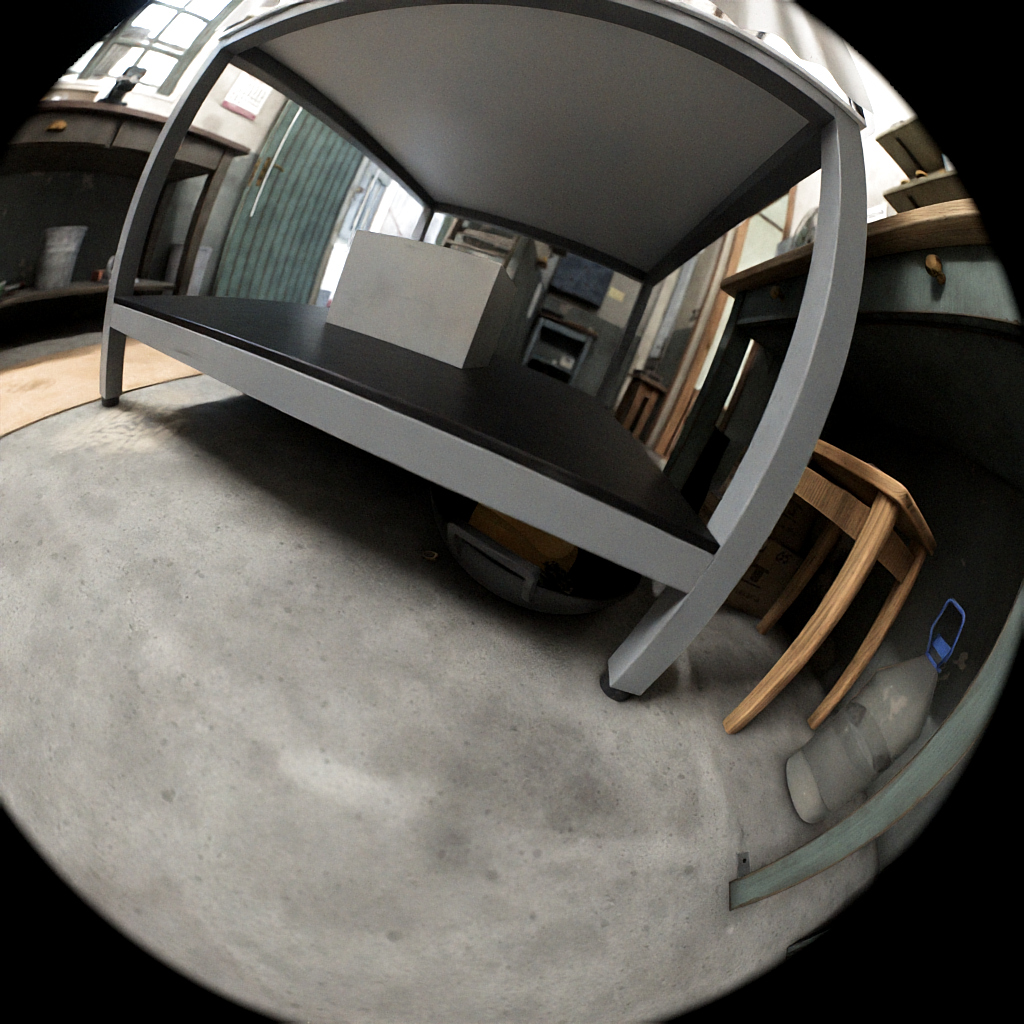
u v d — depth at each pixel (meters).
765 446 0.268
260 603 0.333
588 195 0.837
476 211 1.360
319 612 0.360
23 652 0.098
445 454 0.327
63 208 0.416
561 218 1.120
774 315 0.540
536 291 3.450
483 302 0.618
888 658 0.307
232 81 0.732
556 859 0.179
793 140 0.191
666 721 0.357
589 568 0.601
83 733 0.102
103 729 0.121
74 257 0.535
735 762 0.293
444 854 0.172
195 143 0.644
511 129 0.600
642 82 0.277
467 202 1.285
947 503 0.245
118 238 0.858
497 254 1.921
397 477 0.718
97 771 0.086
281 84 0.382
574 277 4.024
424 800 0.215
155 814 0.095
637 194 0.698
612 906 0.127
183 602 0.280
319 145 1.584
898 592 0.269
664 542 0.304
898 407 0.352
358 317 0.678
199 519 0.390
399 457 0.339
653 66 0.225
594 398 1.452
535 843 0.194
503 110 0.520
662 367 2.998
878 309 0.224
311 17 0.163
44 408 0.344
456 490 0.336
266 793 0.168
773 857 0.129
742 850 0.158
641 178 0.609
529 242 2.105
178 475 0.439
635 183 0.646
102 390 0.461
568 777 0.266
